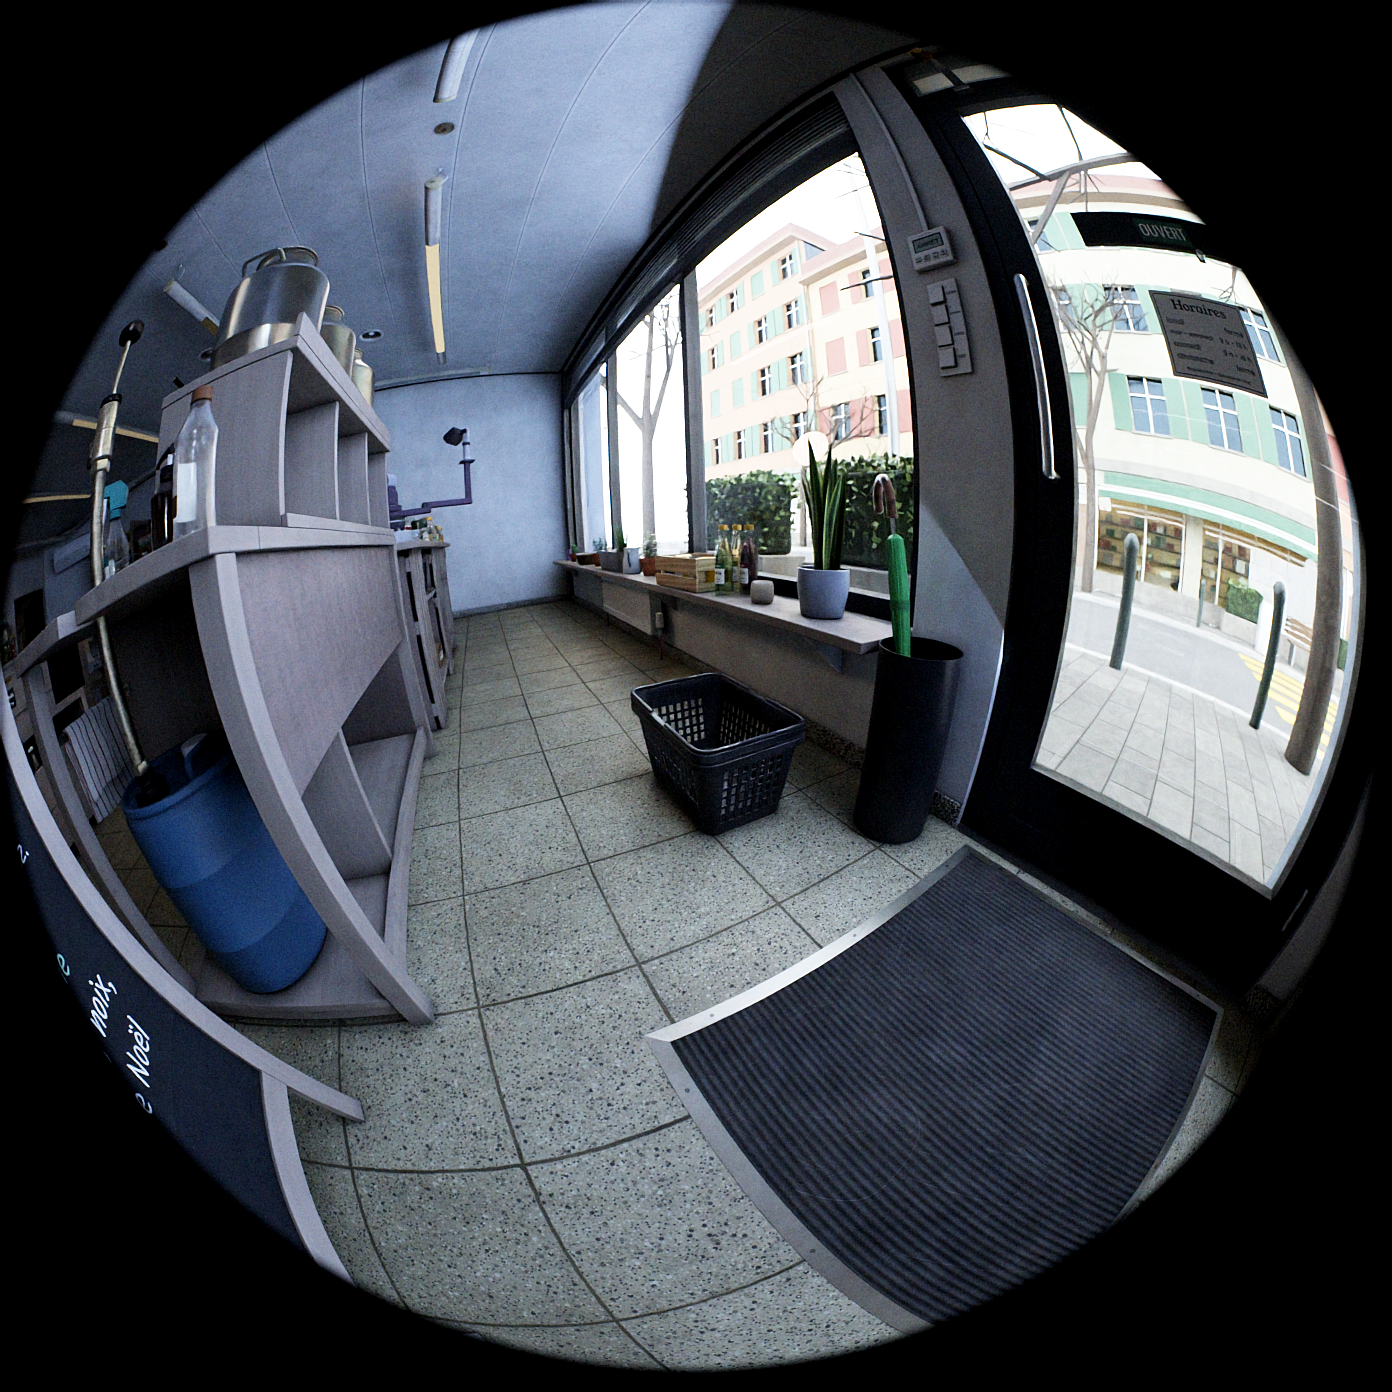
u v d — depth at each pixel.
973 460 0.711
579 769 1.301
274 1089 0.155
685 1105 0.402
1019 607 0.724
